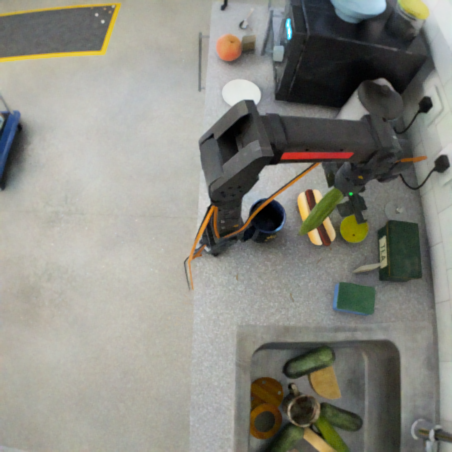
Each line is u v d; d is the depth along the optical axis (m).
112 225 1.774
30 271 1.663
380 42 0.739
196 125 2.001
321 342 0.778
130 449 1.429
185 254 1.752
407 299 0.817
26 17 2.265
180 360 1.585
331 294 0.810
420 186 0.875
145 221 1.793
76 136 1.932
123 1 2.355
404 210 0.889
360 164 0.523
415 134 0.934
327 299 0.806
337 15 0.759
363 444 0.846
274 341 0.765
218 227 0.657
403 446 0.695
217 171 0.453
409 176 0.934
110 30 2.234
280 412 0.858
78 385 1.506
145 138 1.952
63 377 1.511
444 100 0.783
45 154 1.882
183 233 1.786
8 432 1.390
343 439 0.850
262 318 0.782
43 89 2.035
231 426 0.700
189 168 1.907
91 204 1.803
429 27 0.811
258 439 0.841
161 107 2.029
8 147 1.727
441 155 0.767
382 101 0.732
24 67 2.094
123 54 2.160
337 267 0.833
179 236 1.780
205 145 0.470
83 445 1.413
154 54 2.172
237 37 0.967
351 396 0.891
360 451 0.839
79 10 2.299
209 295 0.791
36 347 1.544
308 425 0.779
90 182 1.843
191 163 1.918
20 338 1.550
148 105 2.029
